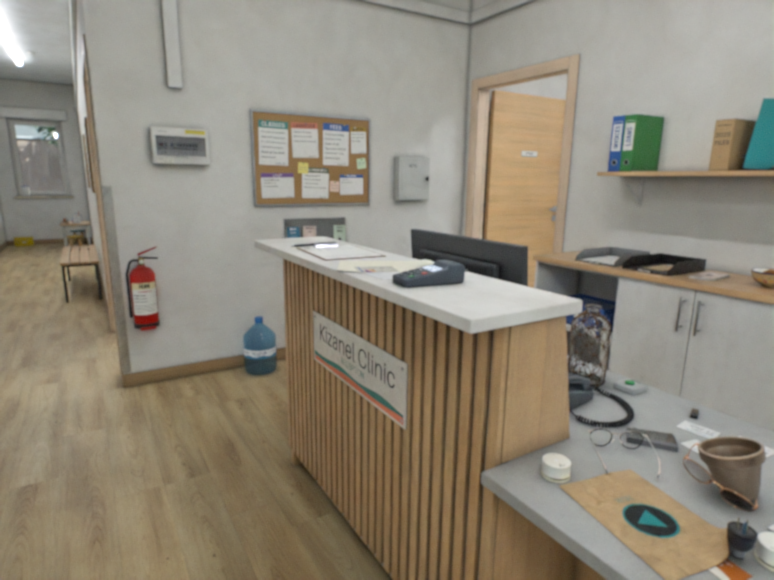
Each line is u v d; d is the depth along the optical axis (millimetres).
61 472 2326
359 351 1617
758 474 960
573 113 3347
